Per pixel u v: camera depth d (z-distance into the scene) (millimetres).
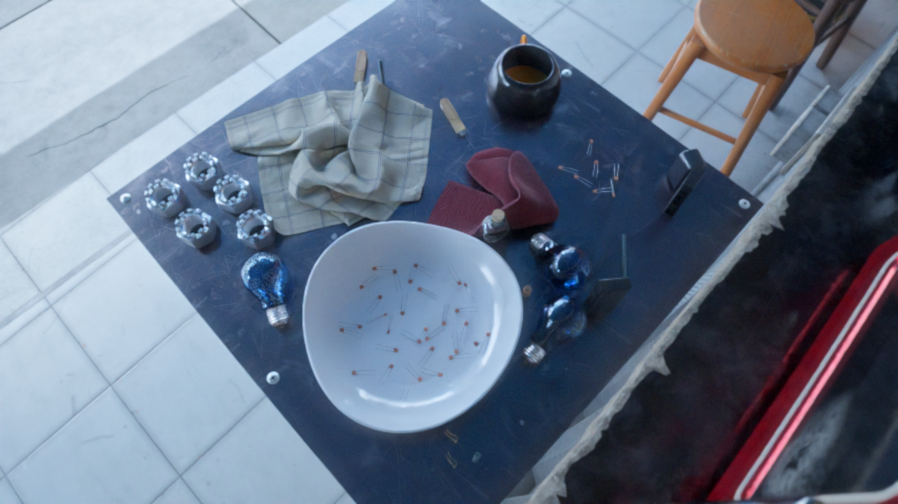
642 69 1910
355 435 684
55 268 1591
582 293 763
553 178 841
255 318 748
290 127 867
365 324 736
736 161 1605
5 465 1362
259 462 1371
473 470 667
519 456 674
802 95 1866
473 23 977
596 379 713
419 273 766
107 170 1734
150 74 1901
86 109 1838
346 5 2038
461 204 812
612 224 808
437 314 742
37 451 1377
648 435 460
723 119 1820
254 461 1372
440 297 752
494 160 820
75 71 1910
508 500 1193
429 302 749
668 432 461
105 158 1754
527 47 873
